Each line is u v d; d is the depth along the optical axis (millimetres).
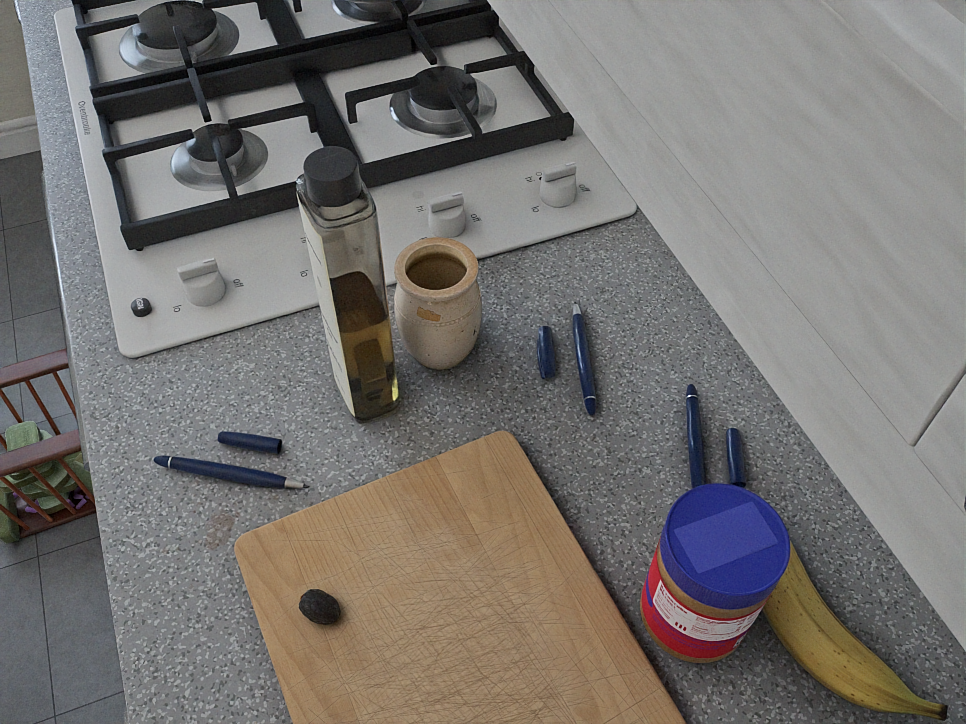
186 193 928
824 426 238
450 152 929
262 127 993
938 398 189
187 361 802
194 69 988
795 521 704
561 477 729
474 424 760
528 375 792
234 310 831
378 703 599
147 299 829
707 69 234
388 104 1017
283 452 744
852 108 188
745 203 235
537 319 831
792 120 207
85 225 908
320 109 992
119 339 810
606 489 722
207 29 1066
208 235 890
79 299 847
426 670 612
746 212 236
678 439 751
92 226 907
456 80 1001
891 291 193
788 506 712
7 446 1616
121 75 1052
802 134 205
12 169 2340
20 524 1670
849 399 224
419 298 714
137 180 940
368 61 1057
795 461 737
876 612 659
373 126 993
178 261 869
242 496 719
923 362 190
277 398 777
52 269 2123
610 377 790
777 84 208
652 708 596
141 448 747
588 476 729
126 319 824
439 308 725
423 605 640
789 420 762
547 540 671
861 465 227
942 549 208
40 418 1865
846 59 185
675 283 858
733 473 718
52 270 2121
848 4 182
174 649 644
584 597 644
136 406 773
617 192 927
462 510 686
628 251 884
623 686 605
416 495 694
